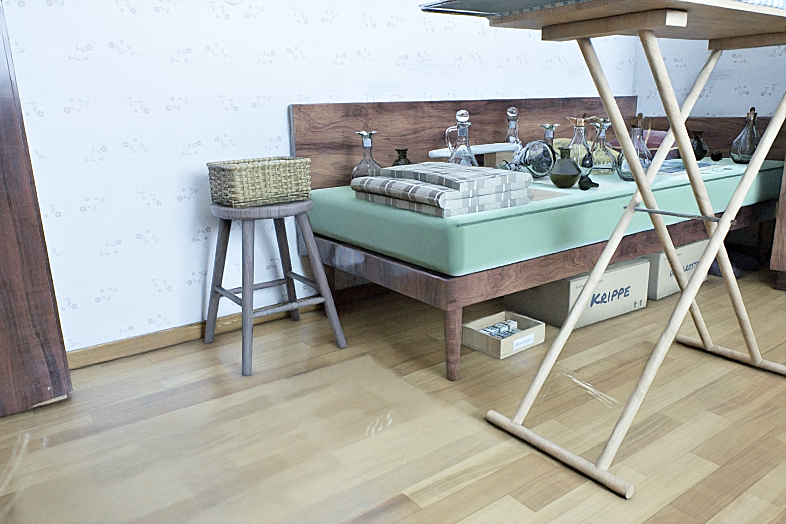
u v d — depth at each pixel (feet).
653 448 4.128
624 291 6.629
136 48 5.462
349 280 7.349
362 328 6.488
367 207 5.545
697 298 7.160
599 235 5.678
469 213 4.861
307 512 3.572
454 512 3.538
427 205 4.881
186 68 5.750
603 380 5.143
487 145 7.320
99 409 4.876
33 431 4.566
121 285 5.791
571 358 5.597
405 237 5.100
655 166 4.725
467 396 4.928
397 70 7.159
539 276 5.374
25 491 3.843
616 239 4.604
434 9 3.297
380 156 7.065
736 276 7.900
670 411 4.607
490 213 4.872
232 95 6.060
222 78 5.968
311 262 5.777
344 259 5.976
